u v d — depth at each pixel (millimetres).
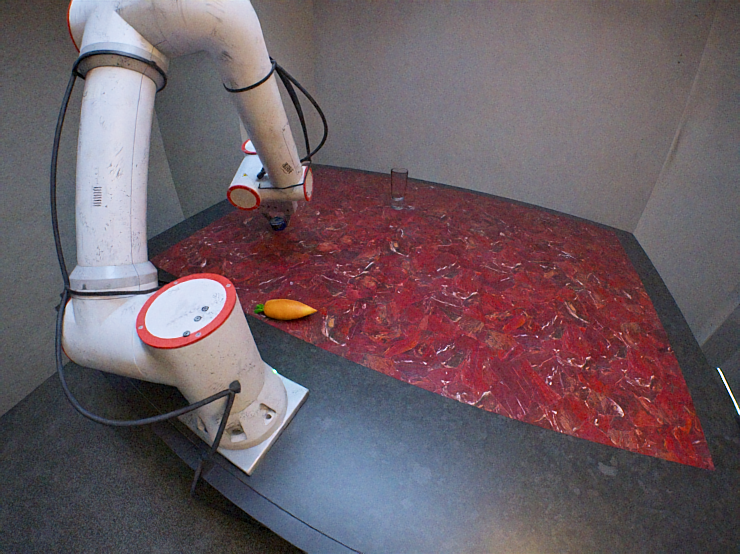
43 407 945
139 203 290
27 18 609
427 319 584
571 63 943
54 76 800
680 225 1102
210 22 243
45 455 778
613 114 971
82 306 244
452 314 597
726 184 892
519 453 358
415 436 387
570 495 299
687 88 760
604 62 877
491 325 572
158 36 236
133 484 797
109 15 200
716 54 674
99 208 247
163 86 305
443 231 895
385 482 332
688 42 671
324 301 619
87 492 722
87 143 230
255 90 354
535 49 977
